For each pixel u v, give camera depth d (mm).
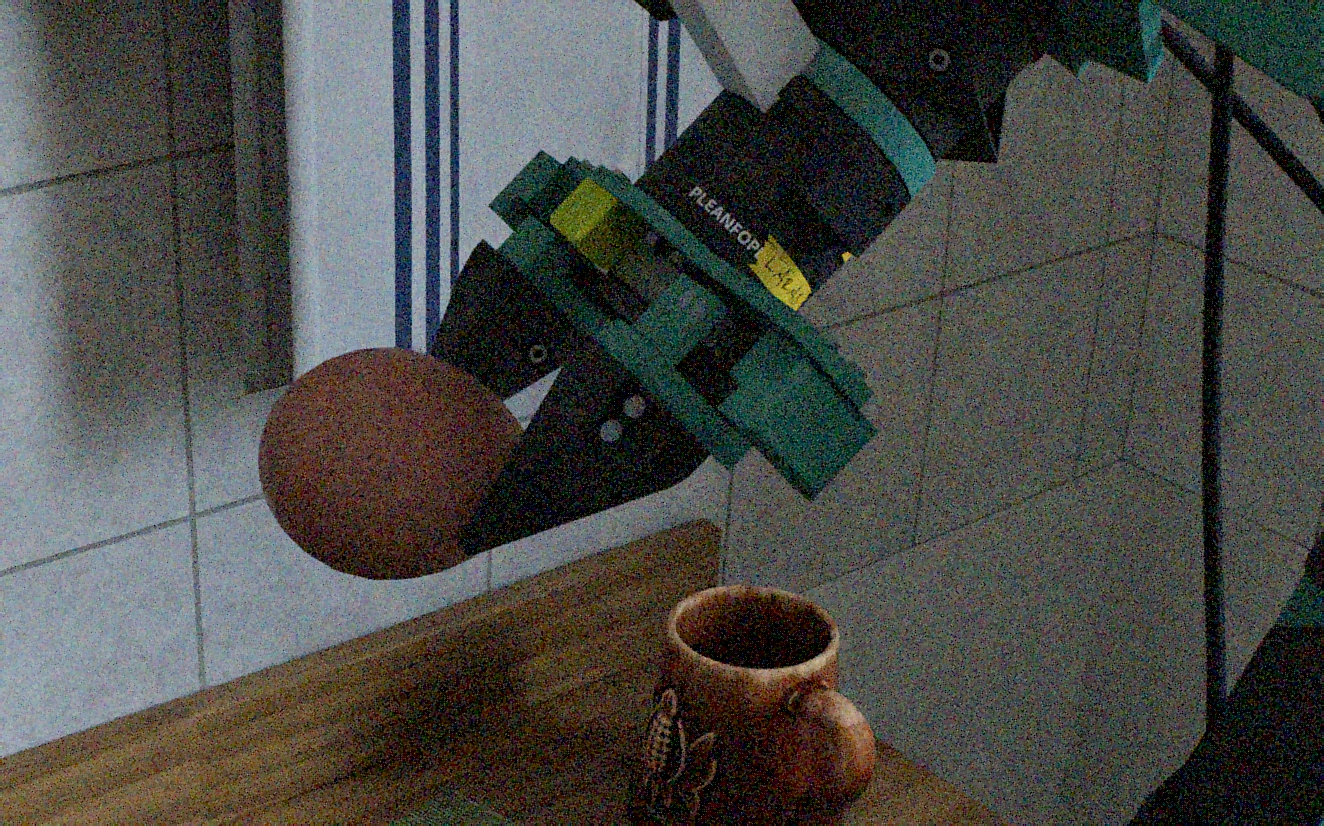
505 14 693
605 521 925
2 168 697
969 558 1100
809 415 435
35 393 739
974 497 1081
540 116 718
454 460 481
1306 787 422
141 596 799
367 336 716
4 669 778
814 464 440
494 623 885
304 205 679
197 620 819
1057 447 1110
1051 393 1086
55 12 685
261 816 849
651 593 934
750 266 479
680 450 470
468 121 702
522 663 904
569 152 731
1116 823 1224
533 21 700
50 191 710
